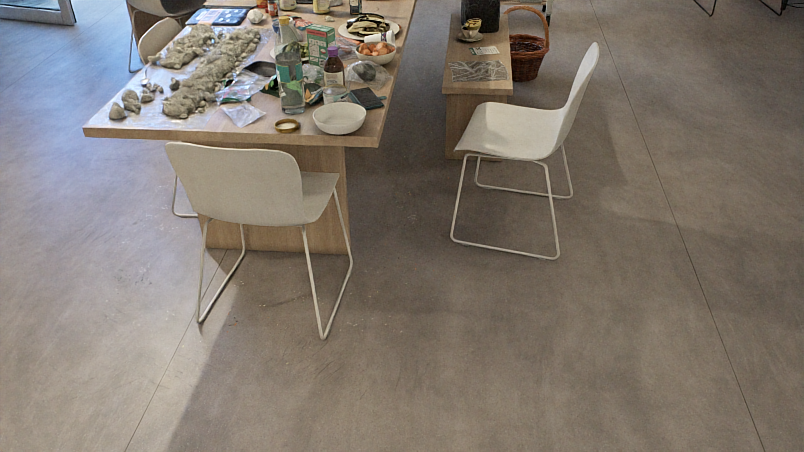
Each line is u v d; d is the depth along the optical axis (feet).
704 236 10.142
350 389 7.886
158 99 8.464
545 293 9.175
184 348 8.470
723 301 8.980
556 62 15.621
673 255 9.788
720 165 11.787
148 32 9.926
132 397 7.851
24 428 7.523
